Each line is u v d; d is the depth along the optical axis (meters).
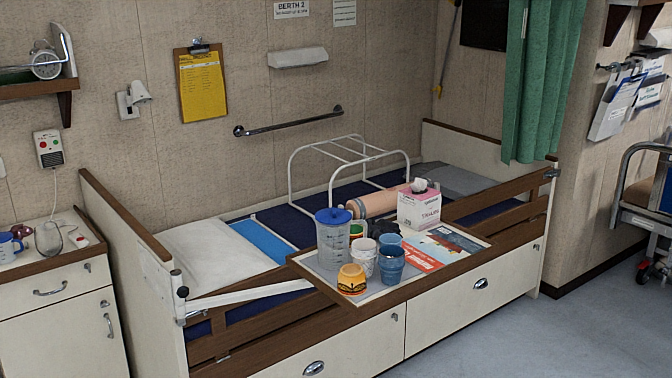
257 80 2.772
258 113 2.832
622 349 2.778
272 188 3.024
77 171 2.396
